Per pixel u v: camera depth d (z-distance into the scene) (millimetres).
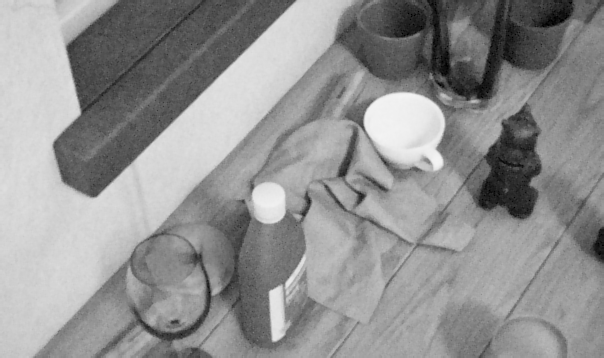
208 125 1440
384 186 1421
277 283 1227
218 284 1345
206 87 1297
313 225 1377
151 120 1227
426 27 1533
